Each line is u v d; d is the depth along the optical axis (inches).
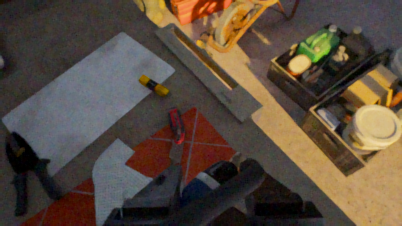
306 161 56.15
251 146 23.09
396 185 52.03
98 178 22.32
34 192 22.36
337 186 52.91
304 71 64.30
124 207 6.64
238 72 70.22
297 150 57.61
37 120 26.07
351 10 79.81
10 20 90.51
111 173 22.42
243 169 3.79
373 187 52.21
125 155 23.36
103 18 33.96
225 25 65.01
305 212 6.69
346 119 59.05
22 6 94.34
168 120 25.12
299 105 63.07
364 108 47.43
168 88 27.11
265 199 6.65
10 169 23.67
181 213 2.61
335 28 61.75
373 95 52.15
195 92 26.59
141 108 26.07
